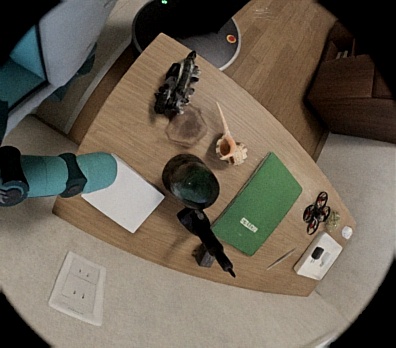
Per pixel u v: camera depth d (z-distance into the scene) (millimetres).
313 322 415
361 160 937
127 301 239
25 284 141
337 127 1131
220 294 401
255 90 1120
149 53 286
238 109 352
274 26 1029
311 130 1314
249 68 1074
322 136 1357
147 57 287
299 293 603
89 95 889
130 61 900
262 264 474
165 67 300
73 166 82
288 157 409
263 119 370
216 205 388
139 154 327
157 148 333
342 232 573
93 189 95
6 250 156
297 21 1054
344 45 982
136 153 326
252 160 385
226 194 388
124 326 188
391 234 556
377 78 568
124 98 297
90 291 205
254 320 341
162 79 305
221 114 329
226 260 248
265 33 1031
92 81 873
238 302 398
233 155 324
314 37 1128
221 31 743
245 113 357
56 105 849
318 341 283
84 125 926
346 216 559
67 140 833
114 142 311
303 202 458
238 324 306
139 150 326
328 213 480
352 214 865
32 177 59
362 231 749
